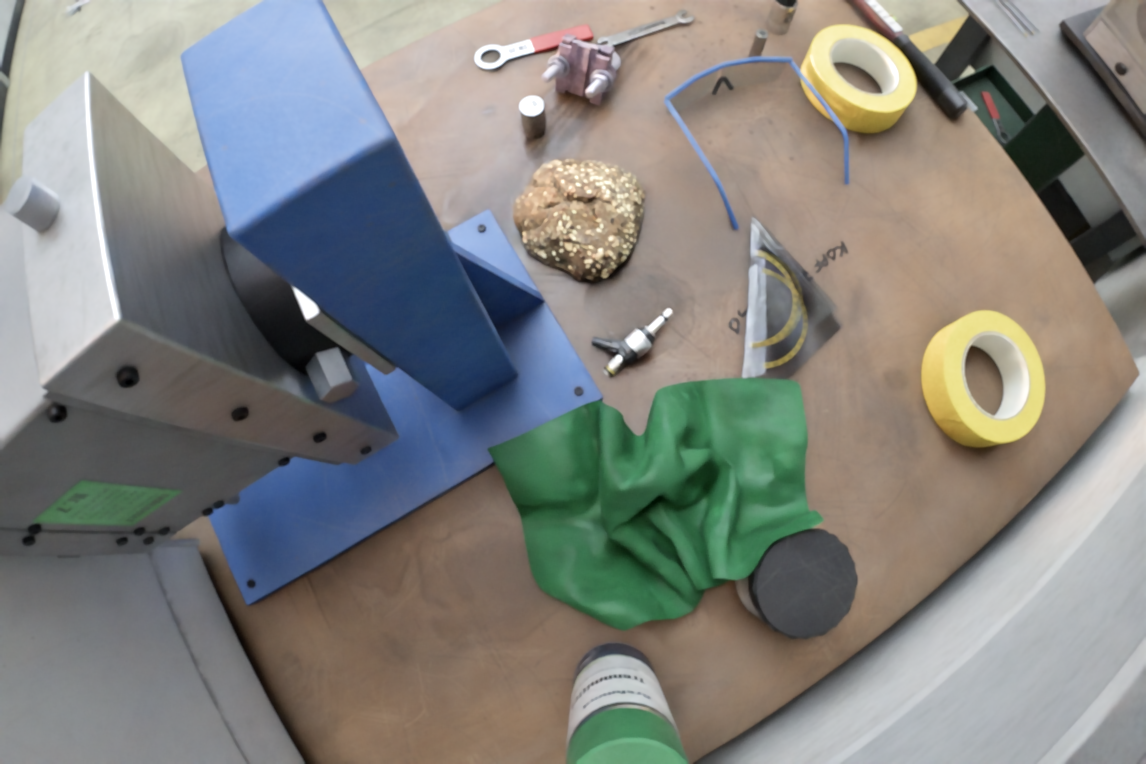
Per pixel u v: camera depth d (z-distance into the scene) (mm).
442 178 527
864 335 492
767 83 551
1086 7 547
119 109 176
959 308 497
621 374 486
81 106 151
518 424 465
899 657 417
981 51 1146
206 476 275
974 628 377
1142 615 185
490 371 418
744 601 429
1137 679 158
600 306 498
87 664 252
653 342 491
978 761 193
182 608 375
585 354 490
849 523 457
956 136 540
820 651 435
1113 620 202
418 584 450
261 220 155
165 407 184
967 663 270
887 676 402
